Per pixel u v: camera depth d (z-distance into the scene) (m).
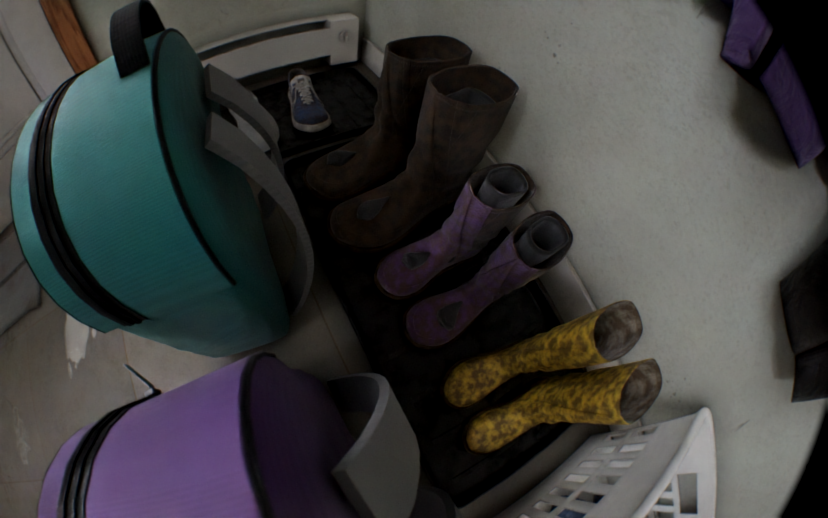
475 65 0.329
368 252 0.511
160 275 0.166
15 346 0.391
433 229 0.555
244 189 0.374
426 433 0.416
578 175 0.363
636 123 0.227
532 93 0.366
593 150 0.316
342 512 0.098
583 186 0.362
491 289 0.376
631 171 0.269
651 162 0.232
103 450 0.080
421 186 0.453
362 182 0.549
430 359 0.462
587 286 0.425
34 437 0.318
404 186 0.471
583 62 0.251
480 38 0.389
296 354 0.460
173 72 0.136
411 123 0.453
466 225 0.377
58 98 0.105
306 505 0.073
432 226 0.557
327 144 0.635
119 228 0.133
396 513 0.110
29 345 0.402
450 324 0.423
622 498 0.191
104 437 0.089
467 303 0.431
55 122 0.101
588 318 0.258
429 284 0.500
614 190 0.309
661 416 0.288
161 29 0.139
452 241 0.420
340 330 0.479
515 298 0.509
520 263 0.305
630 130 0.242
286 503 0.068
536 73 0.336
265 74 0.725
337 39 0.656
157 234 0.146
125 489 0.063
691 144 0.162
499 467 0.392
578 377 0.316
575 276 0.437
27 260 0.110
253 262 0.270
